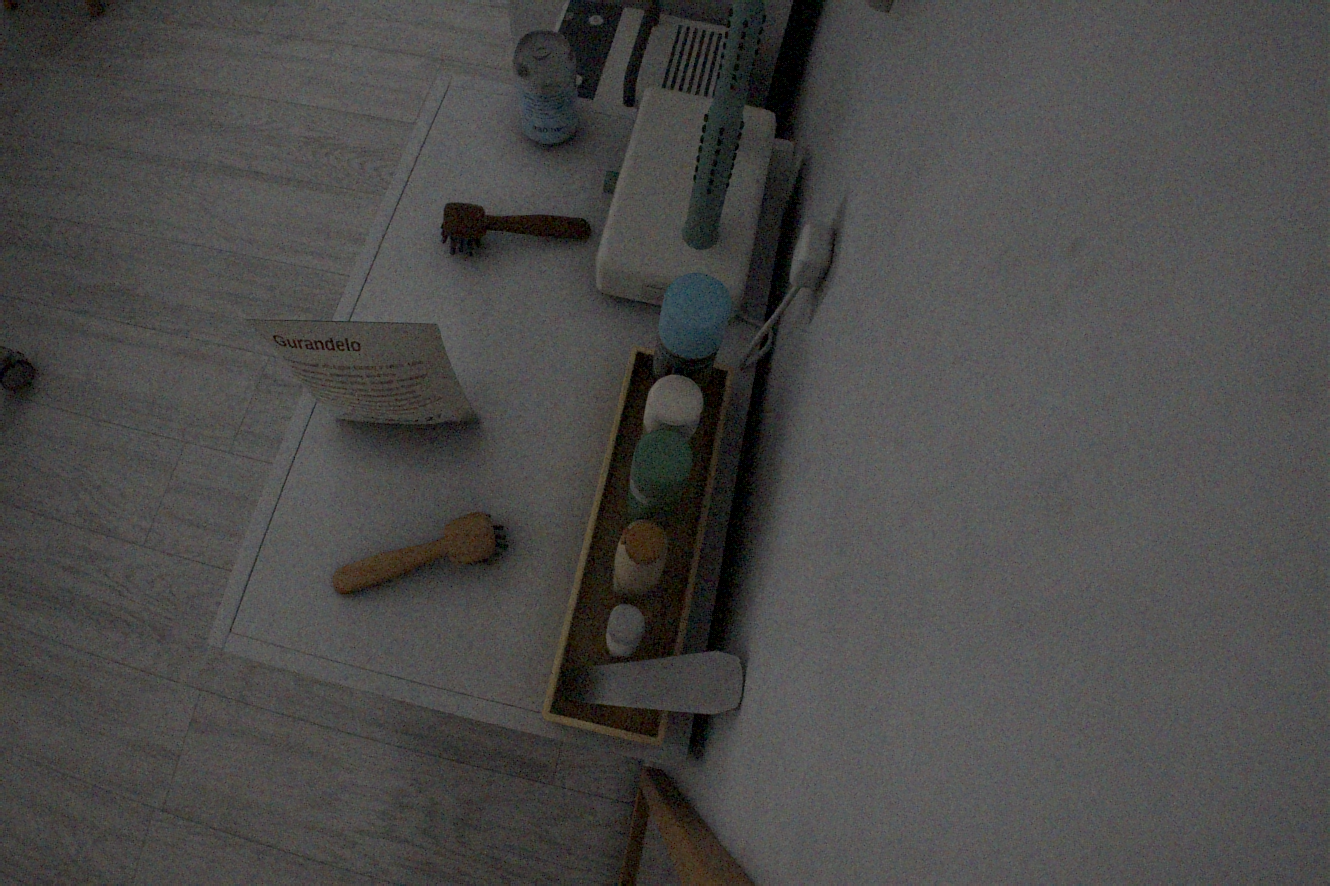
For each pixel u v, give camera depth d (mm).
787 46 1515
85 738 1065
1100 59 187
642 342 744
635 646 563
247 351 1312
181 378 1287
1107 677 136
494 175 808
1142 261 154
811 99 909
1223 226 128
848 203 519
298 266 1379
